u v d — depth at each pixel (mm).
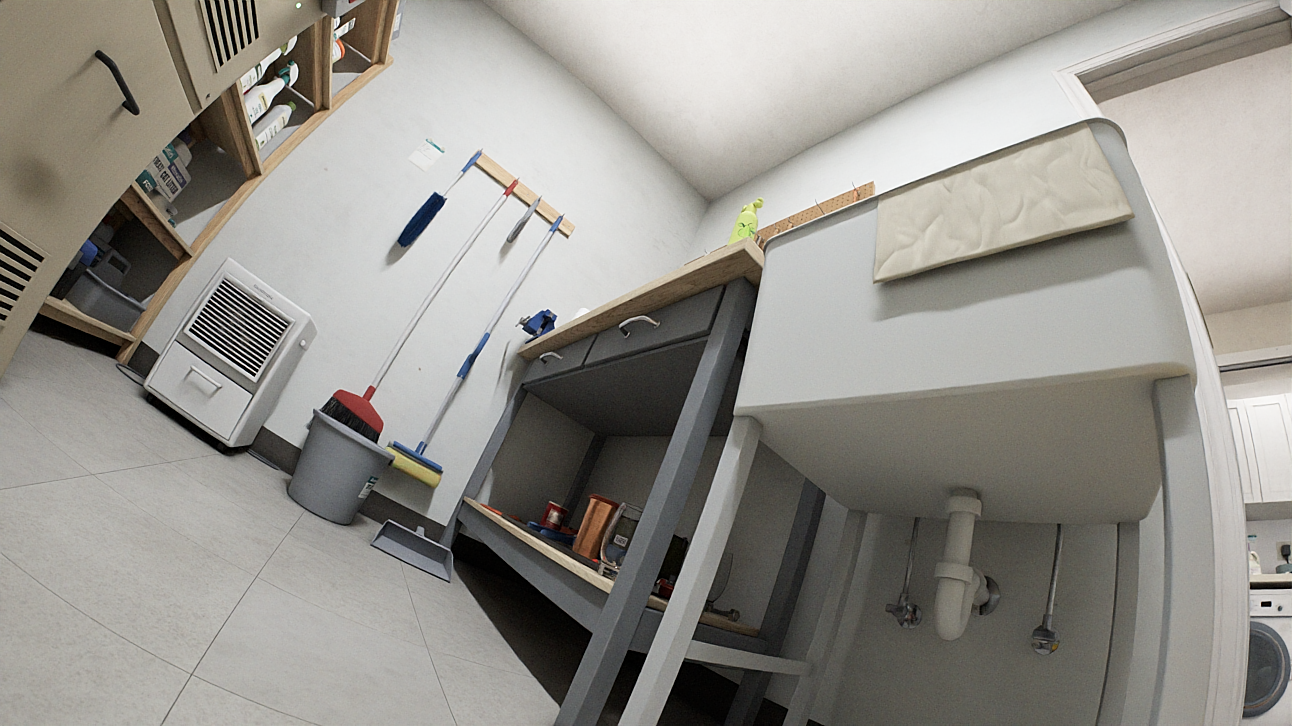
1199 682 94
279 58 1112
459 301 1660
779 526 1029
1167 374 188
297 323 1045
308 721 271
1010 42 1068
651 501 666
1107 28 724
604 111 2219
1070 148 302
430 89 1635
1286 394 888
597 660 548
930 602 646
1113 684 278
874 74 1501
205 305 879
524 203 1875
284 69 976
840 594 685
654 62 1899
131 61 250
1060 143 314
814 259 592
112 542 271
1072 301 269
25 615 112
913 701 561
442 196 1570
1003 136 998
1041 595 493
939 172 454
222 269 914
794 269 619
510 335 1776
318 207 1344
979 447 396
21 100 135
